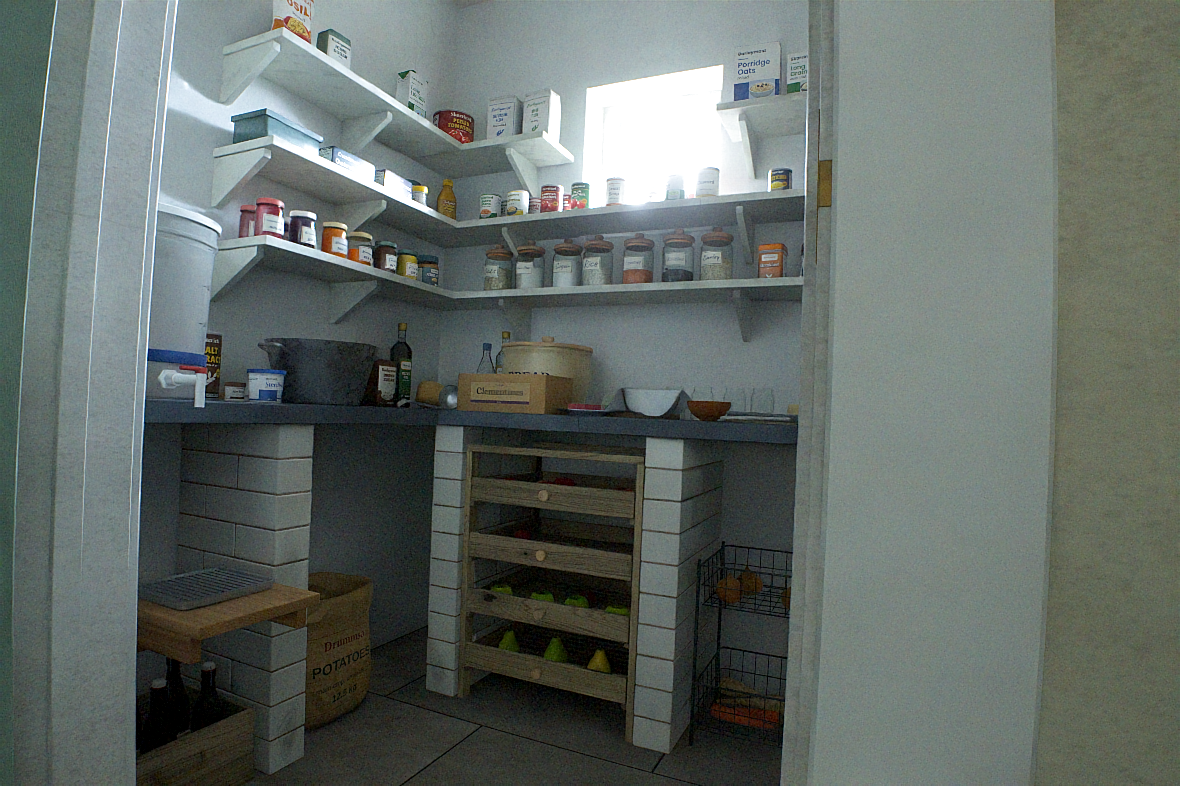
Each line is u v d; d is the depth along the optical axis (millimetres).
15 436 657
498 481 1863
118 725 798
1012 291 290
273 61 1667
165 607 1074
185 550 1562
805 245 388
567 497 1770
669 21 2190
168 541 1562
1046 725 292
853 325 318
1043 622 281
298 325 1912
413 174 2358
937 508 300
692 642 1779
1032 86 288
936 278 303
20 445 696
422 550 2478
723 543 1921
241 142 1587
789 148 2011
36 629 712
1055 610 293
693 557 1759
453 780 1458
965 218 299
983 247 295
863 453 314
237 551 1481
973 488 294
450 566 1906
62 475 727
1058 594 293
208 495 1529
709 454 1885
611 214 2014
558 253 2194
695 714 1849
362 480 2176
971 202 298
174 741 1235
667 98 2353
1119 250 287
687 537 1691
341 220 2007
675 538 1628
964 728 291
